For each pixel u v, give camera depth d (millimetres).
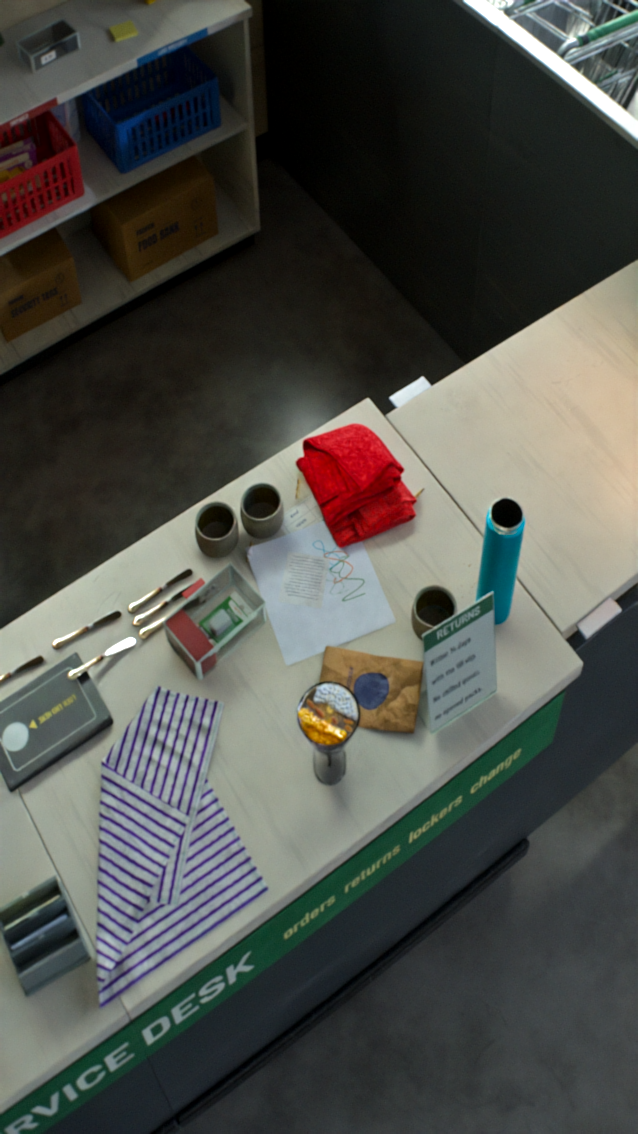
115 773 2024
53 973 1834
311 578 2259
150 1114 2294
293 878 1935
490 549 2048
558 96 2837
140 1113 2252
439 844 2352
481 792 2305
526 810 2596
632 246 2837
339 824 1986
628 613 2309
